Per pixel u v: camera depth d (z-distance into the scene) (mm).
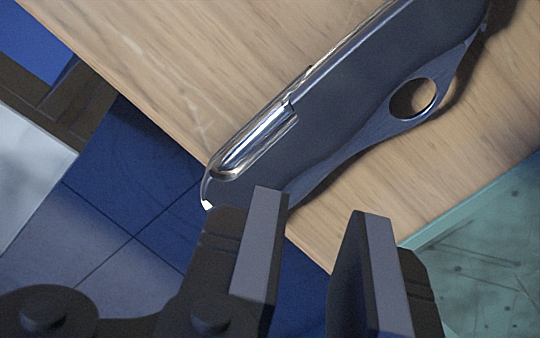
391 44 159
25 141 380
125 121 1209
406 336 78
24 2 174
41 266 1426
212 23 175
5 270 1438
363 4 170
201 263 90
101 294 1467
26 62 881
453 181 200
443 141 192
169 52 180
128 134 1224
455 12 154
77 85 436
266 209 101
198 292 75
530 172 195
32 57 876
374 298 85
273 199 105
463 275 219
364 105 169
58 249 1396
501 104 184
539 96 183
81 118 412
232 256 93
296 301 1452
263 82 184
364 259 94
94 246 1386
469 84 181
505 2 168
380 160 197
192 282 85
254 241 91
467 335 235
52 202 1324
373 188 203
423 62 162
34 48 868
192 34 177
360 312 85
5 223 416
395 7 155
